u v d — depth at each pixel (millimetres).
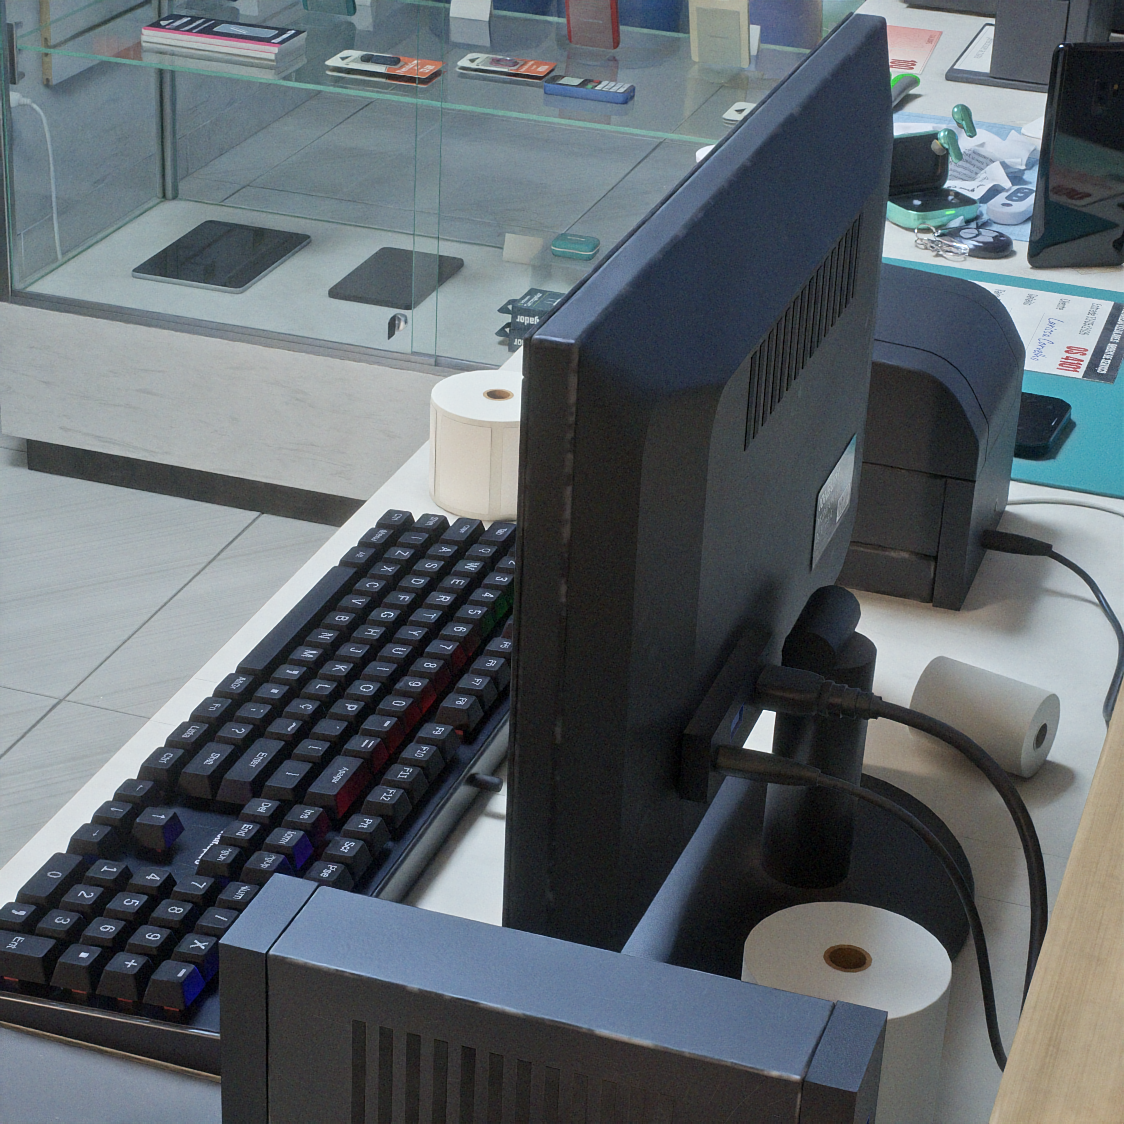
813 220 984
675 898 1049
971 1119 954
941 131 1836
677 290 846
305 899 742
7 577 3263
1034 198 1781
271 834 1045
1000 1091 725
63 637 3126
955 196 1902
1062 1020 756
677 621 869
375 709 1153
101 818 1060
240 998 727
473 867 1092
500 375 1429
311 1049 726
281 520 3446
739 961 1014
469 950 722
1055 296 1743
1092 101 1753
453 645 1195
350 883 1024
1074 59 1737
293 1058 729
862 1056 686
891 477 1300
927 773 1177
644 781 876
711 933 1028
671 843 915
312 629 1224
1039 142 2024
